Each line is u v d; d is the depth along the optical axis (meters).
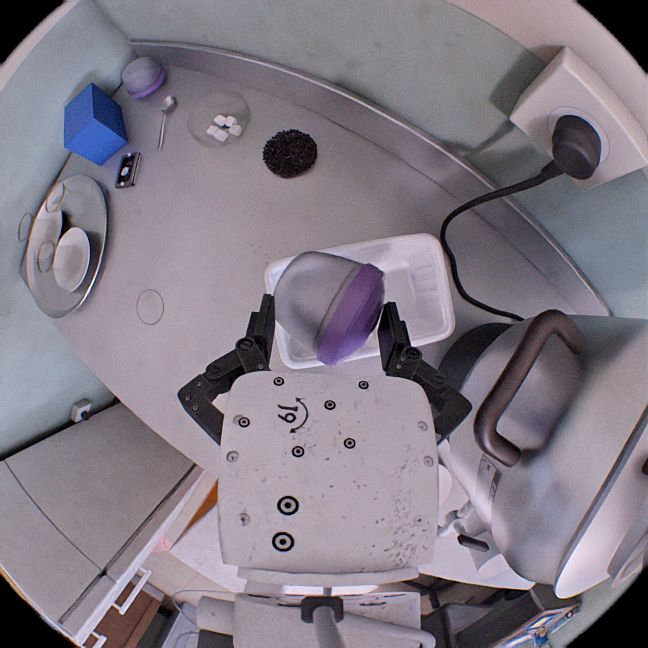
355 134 0.373
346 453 0.117
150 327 0.403
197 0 0.179
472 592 1.337
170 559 1.416
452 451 0.255
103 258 0.402
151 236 0.395
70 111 0.280
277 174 0.377
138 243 0.397
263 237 0.388
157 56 0.344
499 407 0.137
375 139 0.359
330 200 0.381
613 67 0.052
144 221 0.395
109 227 0.398
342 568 0.080
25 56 0.113
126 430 1.136
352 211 0.381
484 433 0.138
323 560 0.083
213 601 0.077
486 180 0.292
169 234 0.394
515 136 0.202
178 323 0.400
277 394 0.139
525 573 0.112
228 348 0.399
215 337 0.399
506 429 0.170
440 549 0.404
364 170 0.376
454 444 0.249
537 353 0.134
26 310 0.500
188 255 0.394
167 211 0.392
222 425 0.141
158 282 0.399
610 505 0.070
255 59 0.294
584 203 0.198
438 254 0.302
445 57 0.165
